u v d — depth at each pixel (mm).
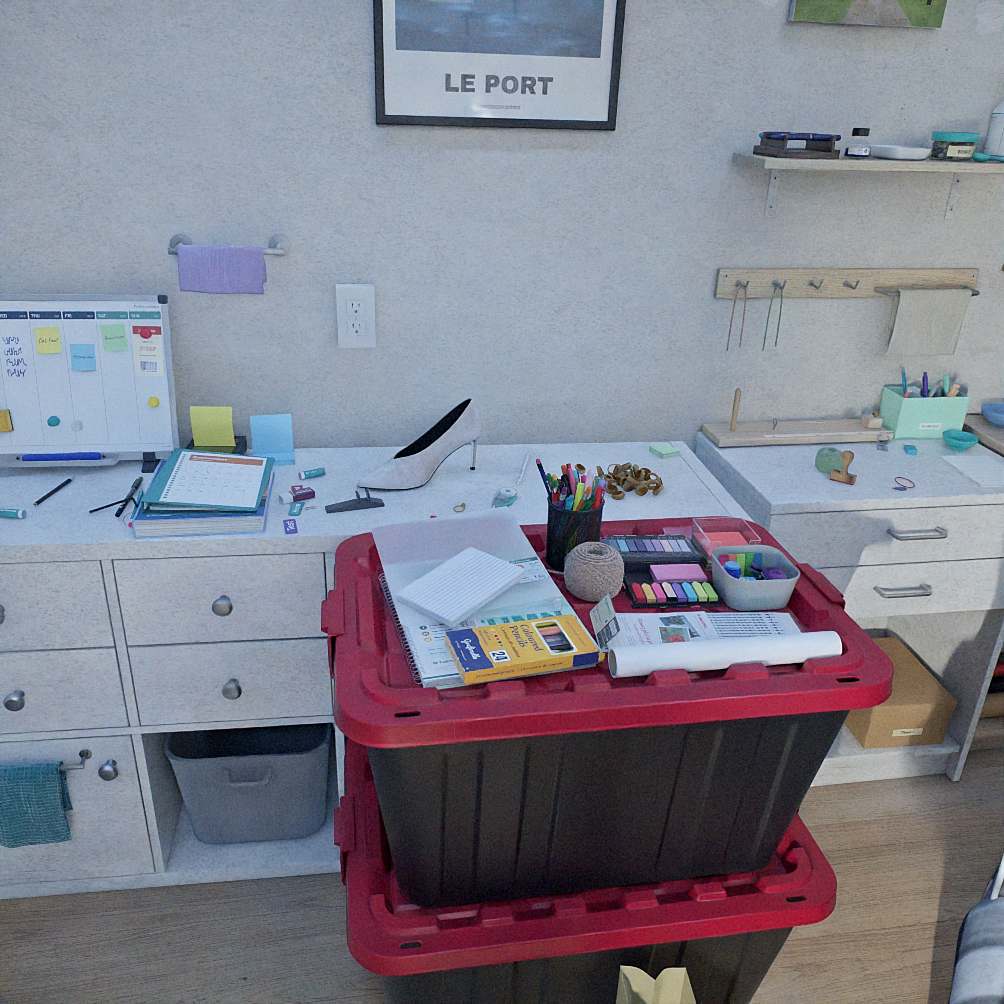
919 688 2012
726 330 1898
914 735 2002
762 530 1476
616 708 1042
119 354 1623
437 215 1702
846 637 1176
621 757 1126
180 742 1763
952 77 1752
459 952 1172
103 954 1585
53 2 1463
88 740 1562
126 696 1535
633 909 1238
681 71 1665
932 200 1851
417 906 1250
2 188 1564
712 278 1844
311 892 1720
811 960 1618
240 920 1658
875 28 1690
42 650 1481
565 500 1307
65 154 1558
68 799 1584
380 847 1314
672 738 1122
